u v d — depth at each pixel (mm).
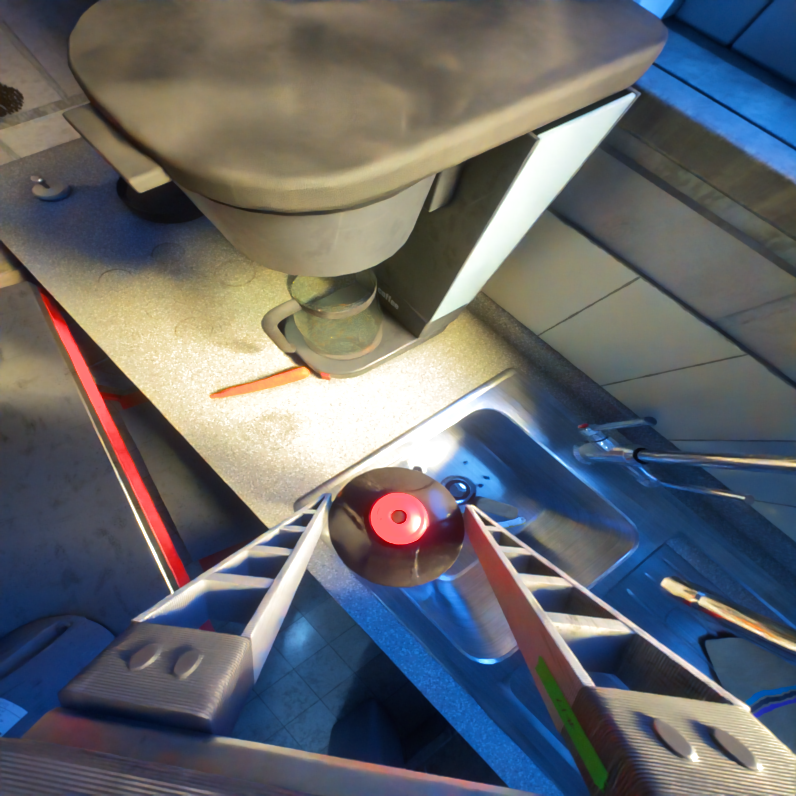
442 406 410
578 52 106
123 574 409
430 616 349
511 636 357
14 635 365
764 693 343
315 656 1088
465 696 328
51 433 450
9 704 293
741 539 383
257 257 158
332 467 383
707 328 244
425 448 562
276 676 1068
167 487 912
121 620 395
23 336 486
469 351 432
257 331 425
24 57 402
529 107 104
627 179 213
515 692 335
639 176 207
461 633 376
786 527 340
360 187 99
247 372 409
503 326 418
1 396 461
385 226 135
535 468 474
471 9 109
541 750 317
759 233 190
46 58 412
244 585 64
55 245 445
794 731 334
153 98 97
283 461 382
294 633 1103
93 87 97
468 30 107
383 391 411
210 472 929
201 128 95
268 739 1022
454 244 204
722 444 318
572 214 257
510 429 433
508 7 110
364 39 105
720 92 162
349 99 99
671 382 306
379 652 1100
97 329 415
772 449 282
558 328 361
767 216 165
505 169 141
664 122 166
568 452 399
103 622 394
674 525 382
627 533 390
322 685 1067
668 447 369
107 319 419
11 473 434
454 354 430
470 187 162
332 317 262
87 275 435
